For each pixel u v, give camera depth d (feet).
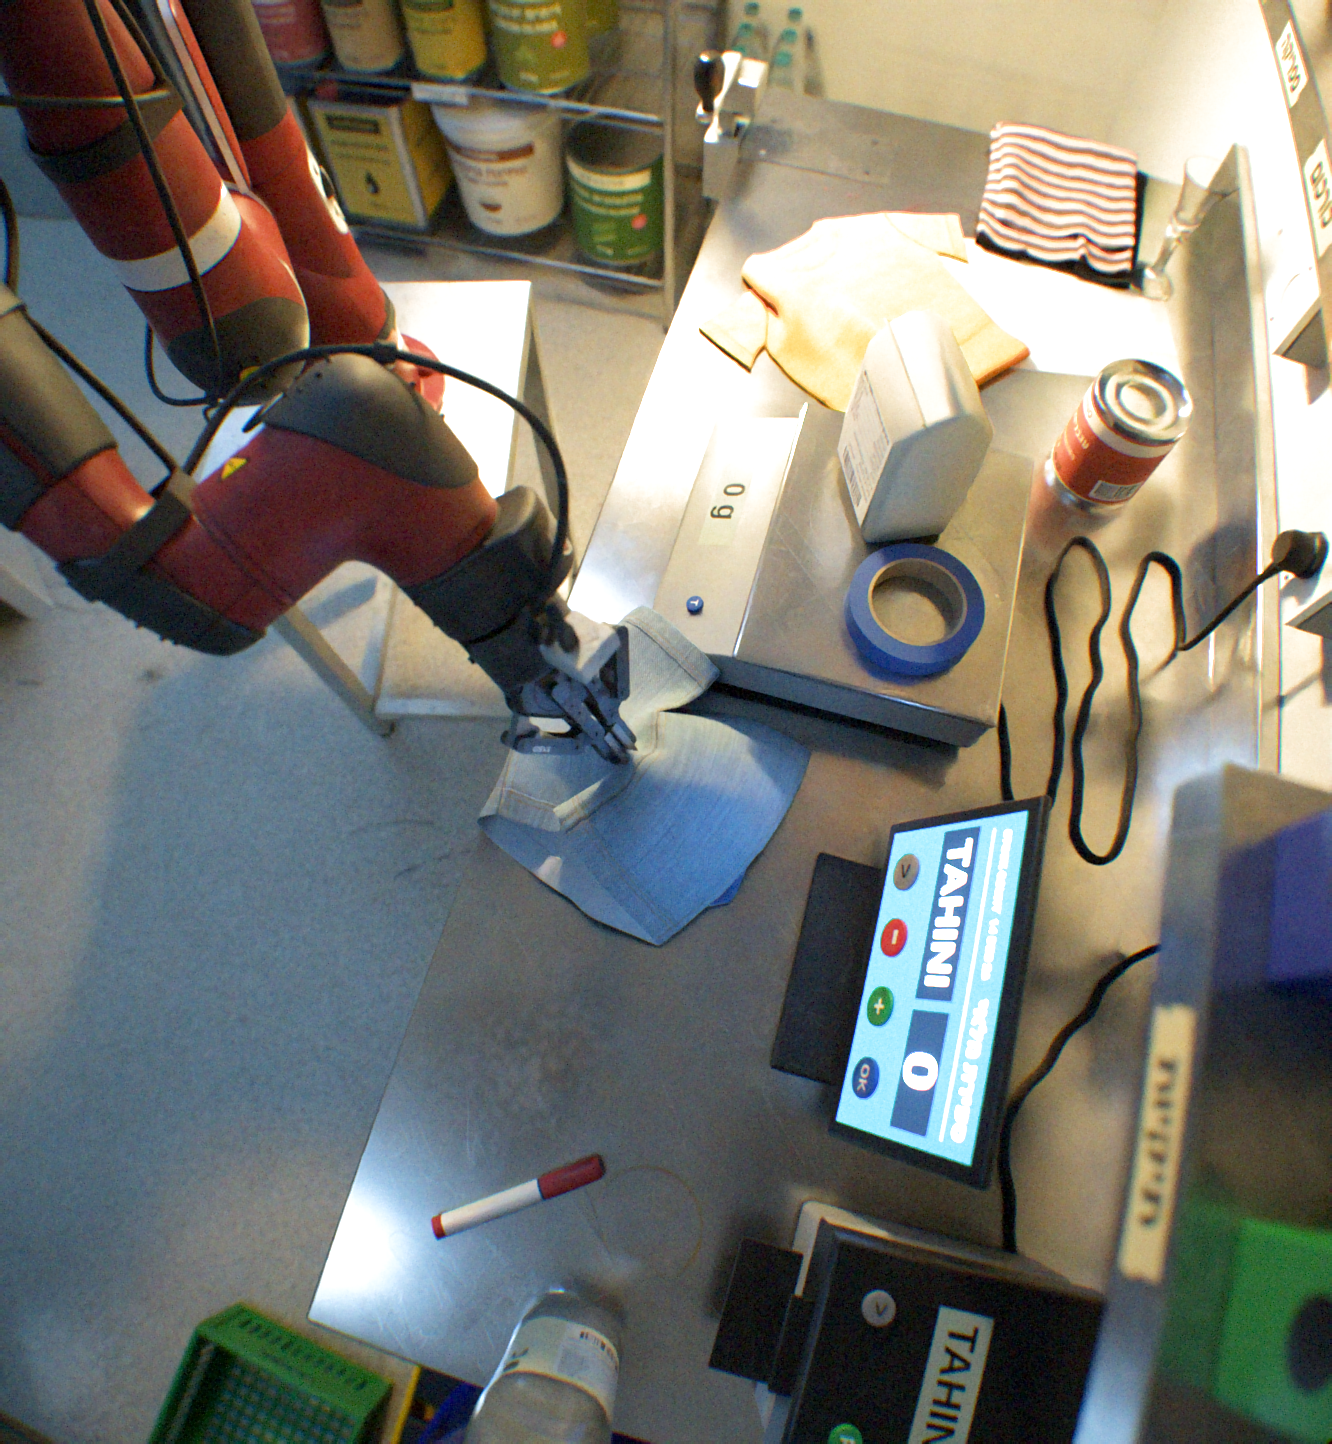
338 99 5.871
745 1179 2.113
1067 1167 2.110
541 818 2.360
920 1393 1.537
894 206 3.438
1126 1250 0.842
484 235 6.741
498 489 3.399
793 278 3.200
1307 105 1.529
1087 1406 0.797
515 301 3.784
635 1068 2.215
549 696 1.991
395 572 1.689
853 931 2.309
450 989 2.290
